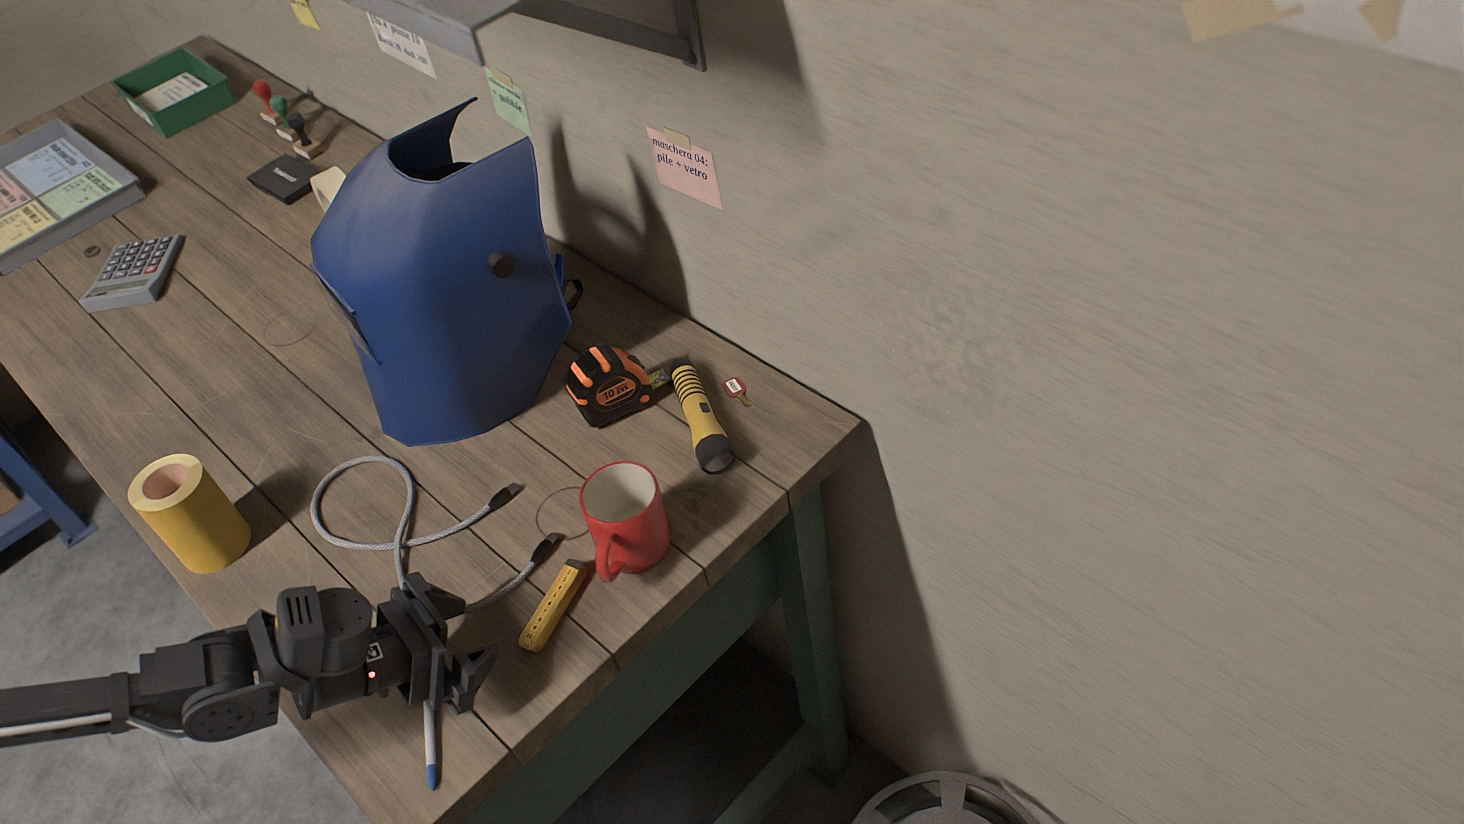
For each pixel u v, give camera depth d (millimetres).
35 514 2388
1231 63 663
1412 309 677
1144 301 830
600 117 1247
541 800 1273
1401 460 751
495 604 1114
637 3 1062
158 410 1388
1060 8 726
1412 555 795
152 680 865
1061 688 1291
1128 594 1078
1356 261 684
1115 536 1035
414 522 1203
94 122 1942
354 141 1778
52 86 2482
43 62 2447
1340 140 644
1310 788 1058
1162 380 867
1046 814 1544
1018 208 865
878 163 952
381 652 954
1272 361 778
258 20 1880
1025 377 987
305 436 1320
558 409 1295
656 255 1356
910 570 1384
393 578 1154
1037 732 1407
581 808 1698
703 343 1339
